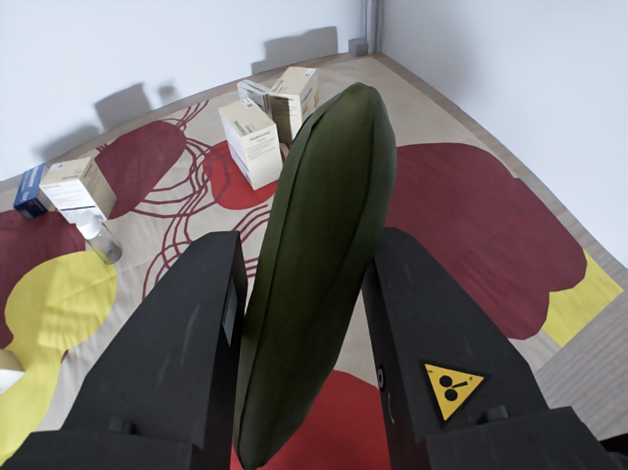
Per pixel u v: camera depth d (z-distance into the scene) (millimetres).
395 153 89
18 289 411
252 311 101
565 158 427
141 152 584
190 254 100
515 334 347
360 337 364
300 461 284
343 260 90
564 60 362
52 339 362
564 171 438
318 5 656
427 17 572
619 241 382
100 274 424
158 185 524
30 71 481
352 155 82
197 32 591
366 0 671
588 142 378
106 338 366
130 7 485
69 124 586
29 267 436
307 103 523
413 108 619
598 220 404
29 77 486
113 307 393
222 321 82
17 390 322
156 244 452
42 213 507
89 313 387
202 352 73
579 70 350
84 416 56
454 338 75
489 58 487
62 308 391
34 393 319
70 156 612
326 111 87
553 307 361
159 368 68
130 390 62
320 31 714
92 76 542
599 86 337
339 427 305
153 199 506
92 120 612
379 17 698
